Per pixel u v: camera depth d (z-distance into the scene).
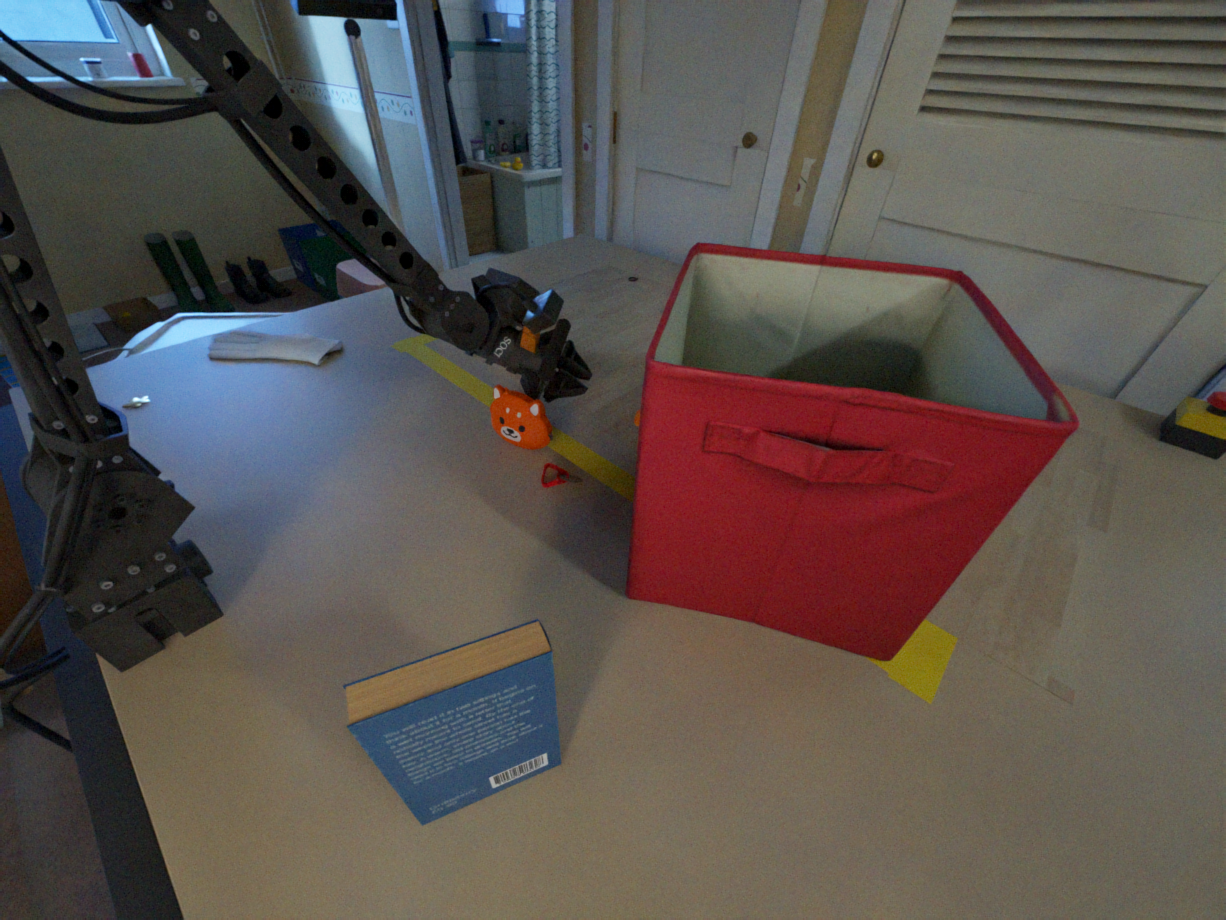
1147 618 0.525
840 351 0.565
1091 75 0.817
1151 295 0.886
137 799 0.378
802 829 0.374
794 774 0.402
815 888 0.348
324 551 0.560
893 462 0.335
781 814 0.381
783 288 0.537
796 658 0.479
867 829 0.375
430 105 2.047
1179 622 0.523
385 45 2.028
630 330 1.014
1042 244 0.948
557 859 0.356
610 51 1.355
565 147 1.612
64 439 0.354
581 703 0.440
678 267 1.314
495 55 3.387
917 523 0.362
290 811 0.373
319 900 0.335
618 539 0.587
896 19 0.944
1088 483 0.689
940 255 1.073
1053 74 0.844
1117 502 0.663
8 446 0.686
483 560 0.557
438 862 0.352
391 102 2.177
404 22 1.867
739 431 0.353
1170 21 0.753
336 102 2.498
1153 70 0.780
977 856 0.364
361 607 0.507
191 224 2.681
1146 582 0.562
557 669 0.463
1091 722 0.441
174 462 0.667
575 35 1.420
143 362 0.862
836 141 1.089
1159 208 0.830
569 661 0.469
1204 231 0.808
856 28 0.990
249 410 0.763
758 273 0.536
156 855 0.353
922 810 0.385
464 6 3.118
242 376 0.837
